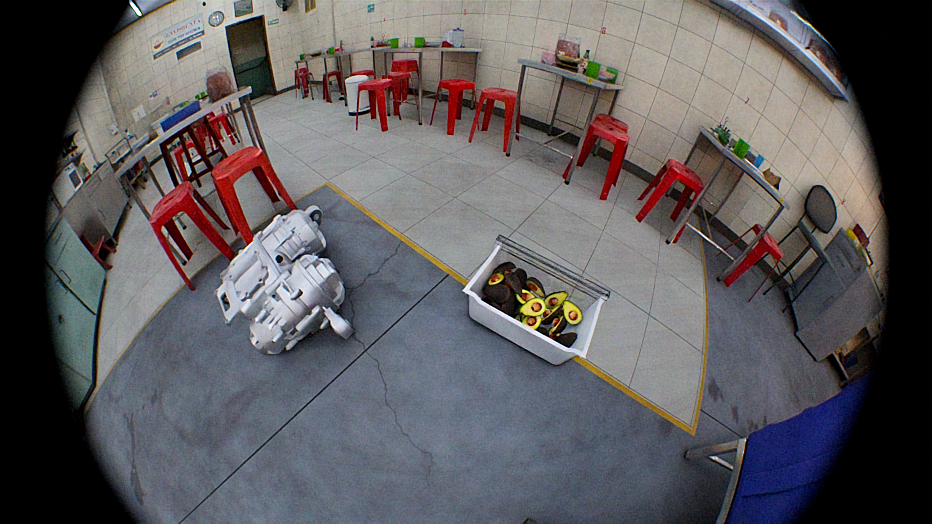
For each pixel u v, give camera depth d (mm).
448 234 1179
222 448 427
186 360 578
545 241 1204
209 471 343
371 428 618
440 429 643
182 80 1842
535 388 745
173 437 346
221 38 2004
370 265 1023
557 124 2141
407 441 608
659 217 1509
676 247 1305
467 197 1386
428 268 1039
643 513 409
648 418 651
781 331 856
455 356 805
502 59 2002
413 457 577
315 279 690
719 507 304
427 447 602
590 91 1724
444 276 1019
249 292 597
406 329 853
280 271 678
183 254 929
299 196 1319
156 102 1555
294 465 484
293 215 806
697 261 1242
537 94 2058
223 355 652
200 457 360
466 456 593
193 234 1045
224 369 619
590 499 484
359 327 837
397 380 732
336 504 435
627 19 1079
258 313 643
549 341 674
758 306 1013
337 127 2105
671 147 1533
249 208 1232
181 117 596
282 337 637
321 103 2876
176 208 601
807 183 629
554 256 1143
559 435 639
